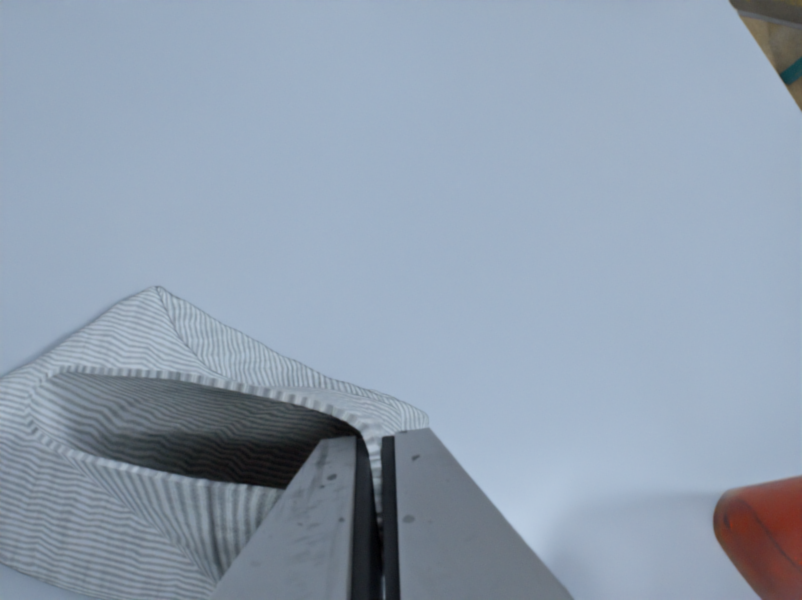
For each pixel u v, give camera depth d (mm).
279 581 62
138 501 104
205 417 143
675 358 341
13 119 247
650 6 520
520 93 386
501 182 344
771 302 403
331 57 335
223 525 98
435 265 302
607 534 275
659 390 326
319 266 276
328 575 63
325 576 63
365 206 300
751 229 431
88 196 247
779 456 343
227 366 238
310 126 308
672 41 507
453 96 360
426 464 79
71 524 192
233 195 274
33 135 248
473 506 70
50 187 242
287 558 66
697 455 317
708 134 463
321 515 72
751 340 377
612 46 460
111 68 277
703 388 340
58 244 234
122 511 199
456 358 284
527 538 259
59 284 228
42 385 112
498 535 65
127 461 133
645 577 273
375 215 300
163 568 198
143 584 194
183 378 99
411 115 339
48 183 242
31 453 191
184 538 106
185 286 248
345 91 328
